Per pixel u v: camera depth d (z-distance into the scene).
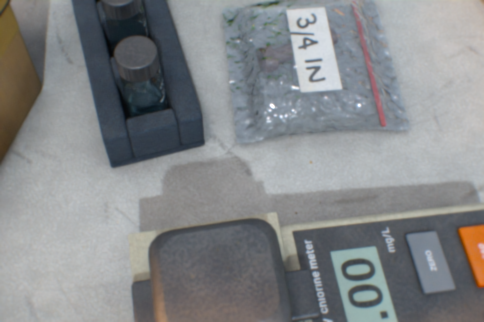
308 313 0.304
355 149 0.421
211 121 0.432
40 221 0.395
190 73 0.451
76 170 0.413
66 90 0.444
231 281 0.274
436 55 0.459
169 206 0.400
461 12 0.480
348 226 0.346
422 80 0.448
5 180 0.409
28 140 0.424
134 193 0.405
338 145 0.422
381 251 0.341
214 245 0.282
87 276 0.378
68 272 0.379
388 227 0.348
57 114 0.434
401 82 0.448
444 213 0.356
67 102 0.439
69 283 0.376
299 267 0.332
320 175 0.411
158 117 0.394
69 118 0.433
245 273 0.276
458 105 0.438
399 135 0.426
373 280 0.332
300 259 0.334
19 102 0.417
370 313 0.322
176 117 0.397
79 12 0.436
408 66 0.455
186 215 0.397
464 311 0.328
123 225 0.394
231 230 0.285
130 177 0.411
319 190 0.406
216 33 0.469
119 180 0.409
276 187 0.407
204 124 0.430
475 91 0.444
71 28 0.472
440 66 0.455
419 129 0.429
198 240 0.283
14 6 0.482
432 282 0.331
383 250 0.341
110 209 0.399
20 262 0.382
